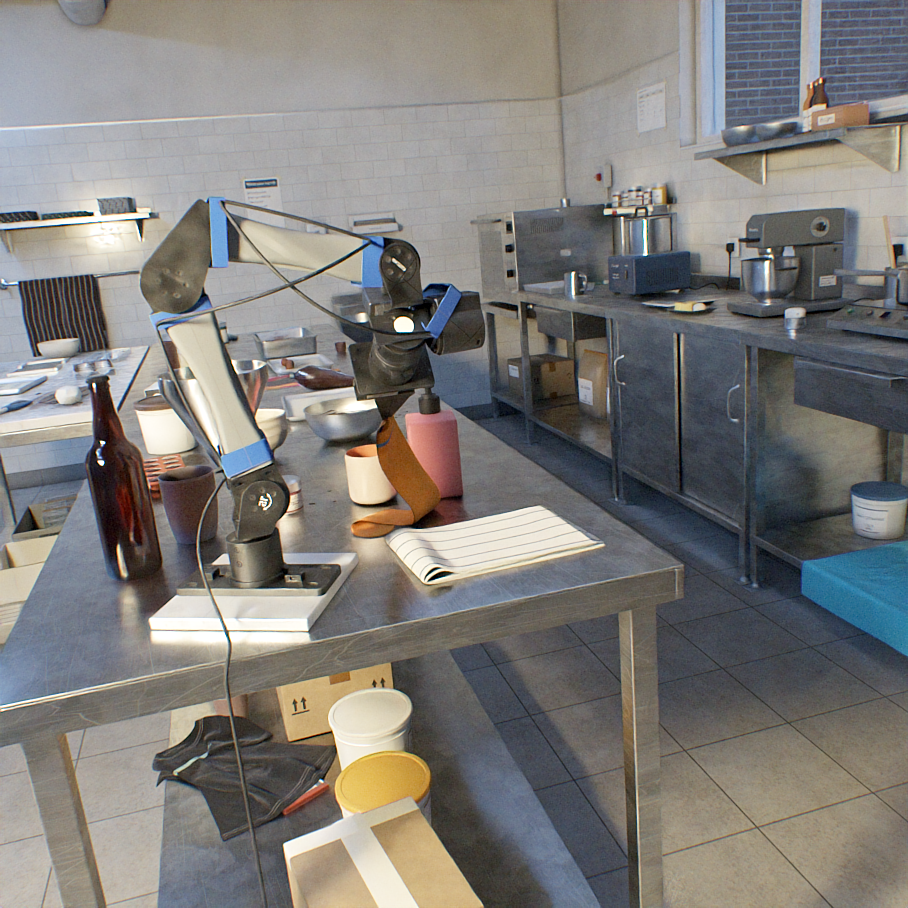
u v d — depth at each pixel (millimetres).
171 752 1950
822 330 2612
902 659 2454
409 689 2146
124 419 2206
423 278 5454
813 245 3007
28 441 2334
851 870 1718
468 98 5274
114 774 2245
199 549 970
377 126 5158
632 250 3976
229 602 1009
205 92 4862
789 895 1671
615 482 3933
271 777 1827
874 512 2764
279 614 965
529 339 5751
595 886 1735
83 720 877
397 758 1628
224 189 5004
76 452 5120
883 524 2765
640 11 4361
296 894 1323
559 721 2303
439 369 5626
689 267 3969
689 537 3467
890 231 2992
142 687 886
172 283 909
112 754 2334
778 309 2955
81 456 5134
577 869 1515
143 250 4961
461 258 5492
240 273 5139
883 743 2096
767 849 1792
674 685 2425
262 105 4960
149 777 2219
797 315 2664
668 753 2130
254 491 989
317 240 956
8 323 4855
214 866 1600
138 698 887
